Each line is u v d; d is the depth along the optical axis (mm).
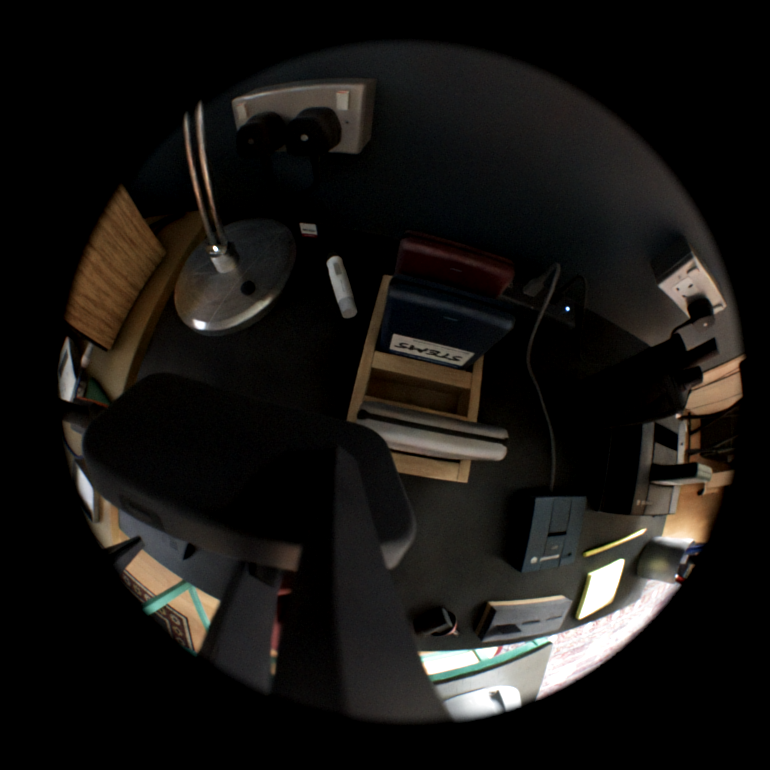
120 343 234
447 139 202
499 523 240
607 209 209
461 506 240
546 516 215
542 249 316
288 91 121
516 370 283
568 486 258
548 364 292
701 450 868
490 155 208
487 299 155
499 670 261
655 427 235
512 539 236
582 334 313
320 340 263
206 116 142
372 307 280
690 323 227
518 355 289
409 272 183
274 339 257
